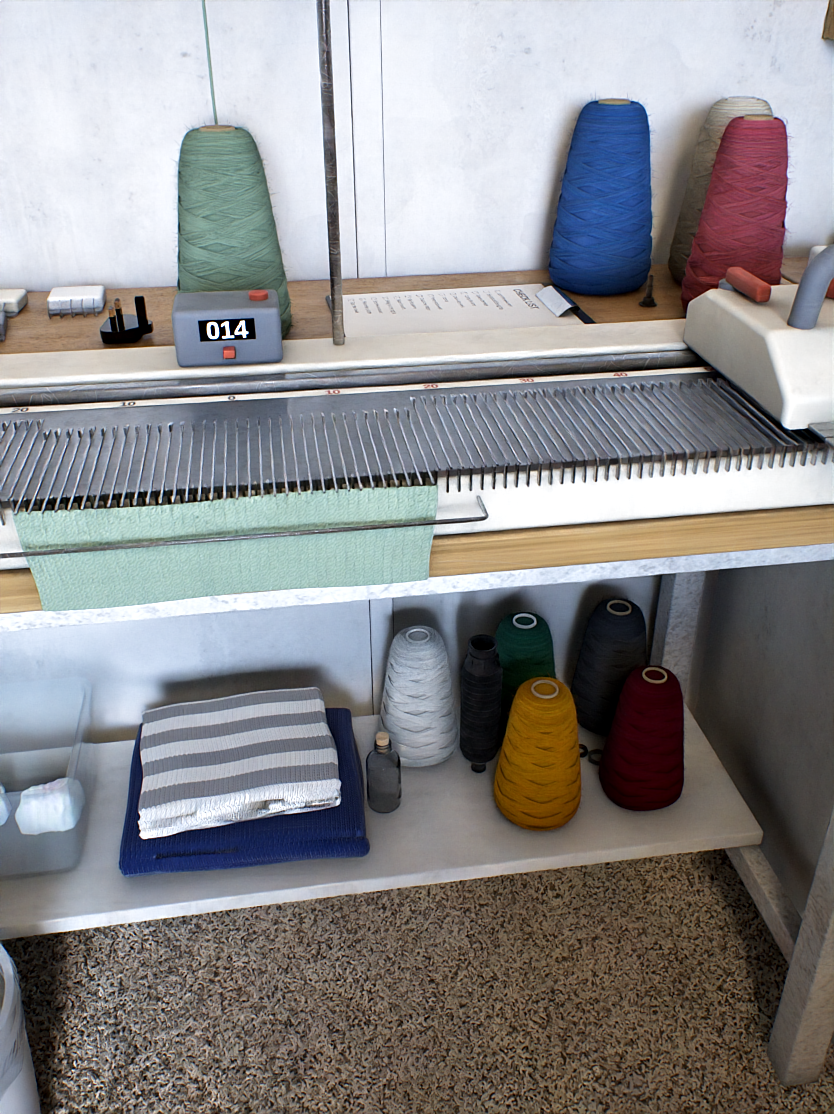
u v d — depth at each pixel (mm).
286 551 539
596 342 706
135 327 854
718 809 1153
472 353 688
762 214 840
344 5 934
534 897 1272
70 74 929
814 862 1101
